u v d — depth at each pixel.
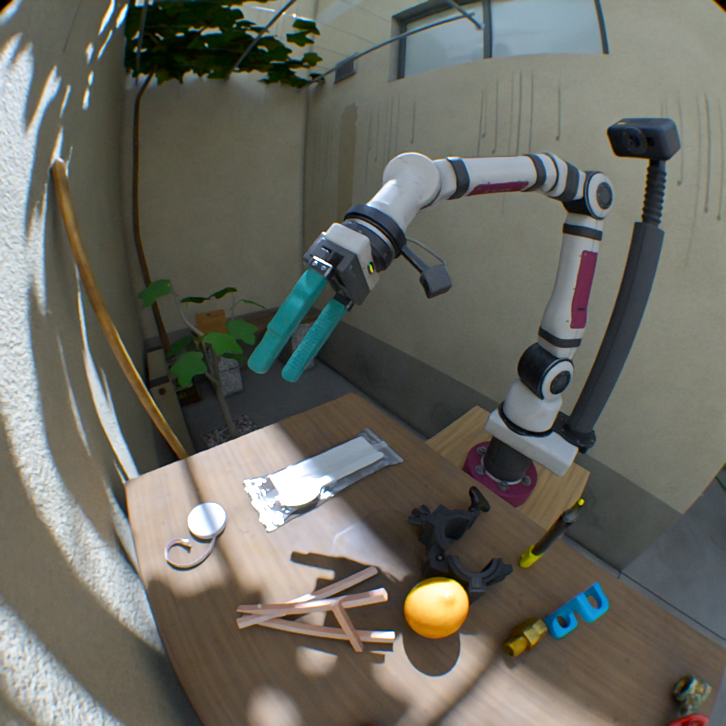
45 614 0.068
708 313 0.468
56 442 0.195
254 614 0.212
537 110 0.655
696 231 0.424
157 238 1.429
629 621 0.174
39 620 0.059
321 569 0.279
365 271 0.264
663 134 0.147
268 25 0.645
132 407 0.688
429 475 0.410
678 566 0.721
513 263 0.987
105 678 0.076
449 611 0.185
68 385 0.268
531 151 0.753
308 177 1.813
